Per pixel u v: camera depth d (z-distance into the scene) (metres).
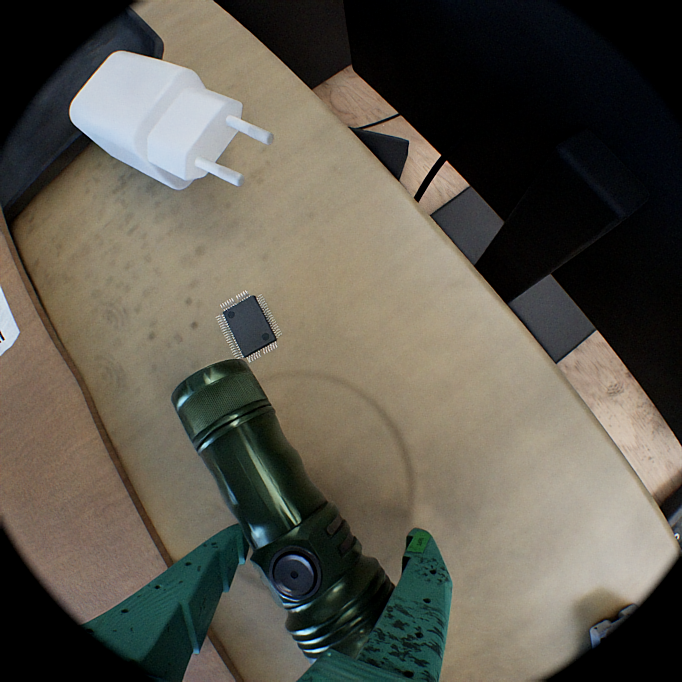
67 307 0.140
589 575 0.103
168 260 0.137
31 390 0.129
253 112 0.143
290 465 0.095
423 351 0.120
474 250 0.381
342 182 0.133
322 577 0.081
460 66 0.202
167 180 0.128
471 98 0.215
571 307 0.360
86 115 0.109
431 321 0.121
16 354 0.129
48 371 0.128
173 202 0.141
